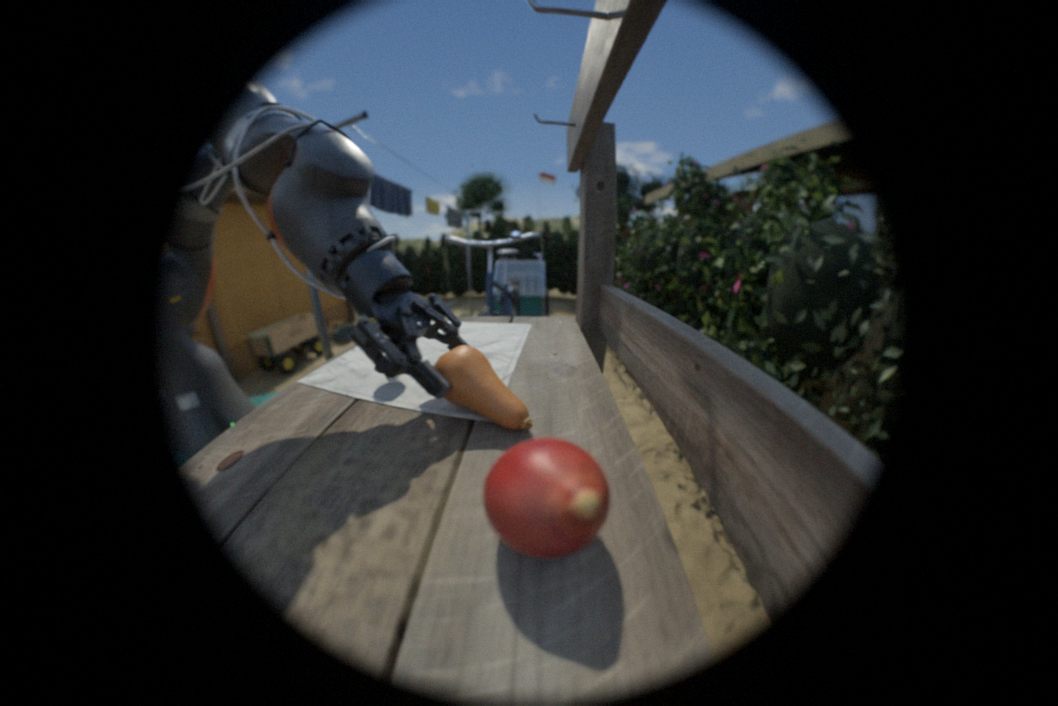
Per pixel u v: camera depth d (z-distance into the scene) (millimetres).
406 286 247
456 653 51
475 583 90
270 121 132
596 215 449
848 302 335
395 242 255
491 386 222
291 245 180
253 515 82
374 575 82
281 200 151
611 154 401
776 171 635
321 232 176
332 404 236
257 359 1797
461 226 2856
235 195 1177
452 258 5031
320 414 215
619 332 376
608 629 63
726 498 110
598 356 557
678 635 51
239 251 1451
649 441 1228
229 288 1390
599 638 59
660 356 236
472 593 84
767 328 663
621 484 157
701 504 781
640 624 62
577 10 99
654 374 248
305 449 164
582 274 497
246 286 1616
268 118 131
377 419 223
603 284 499
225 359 1314
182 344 183
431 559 100
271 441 156
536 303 2781
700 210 1113
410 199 1579
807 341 467
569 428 225
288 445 159
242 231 1436
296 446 161
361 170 193
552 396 279
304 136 139
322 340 910
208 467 93
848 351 365
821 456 54
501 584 91
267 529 79
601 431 218
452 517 131
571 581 92
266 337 1504
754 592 342
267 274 1887
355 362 348
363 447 182
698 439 156
